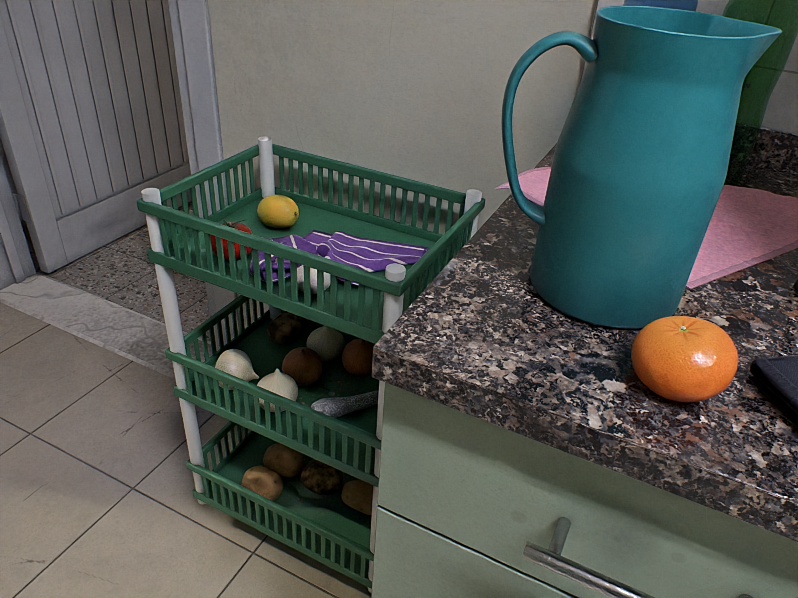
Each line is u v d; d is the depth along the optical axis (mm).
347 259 970
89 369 1700
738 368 457
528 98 916
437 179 1049
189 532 1305
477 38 908
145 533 1297
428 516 546
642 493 428
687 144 406
